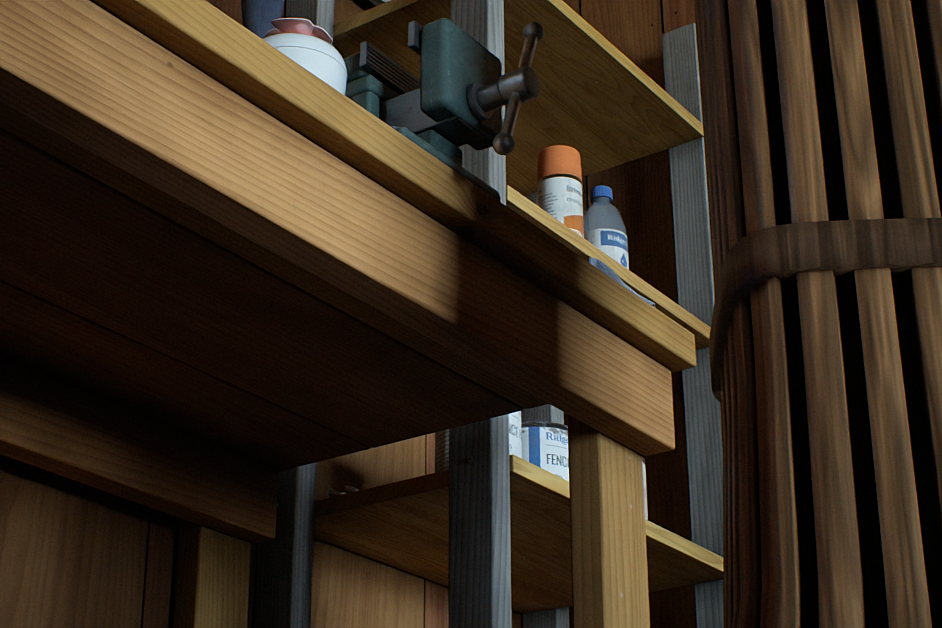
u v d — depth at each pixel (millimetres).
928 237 1091
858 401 1076
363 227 1360
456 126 1468
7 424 1713
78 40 1135
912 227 1095
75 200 1424
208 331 1674
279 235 1286
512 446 2080
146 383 1800
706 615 2376
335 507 2100
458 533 1923
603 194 2578
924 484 1048
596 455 1672
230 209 1248
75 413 1795
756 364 1094
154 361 1745
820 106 1171
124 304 1616
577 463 1682
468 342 1473
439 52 1460
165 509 1910
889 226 1097
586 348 1619
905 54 1158
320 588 2190
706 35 1309
